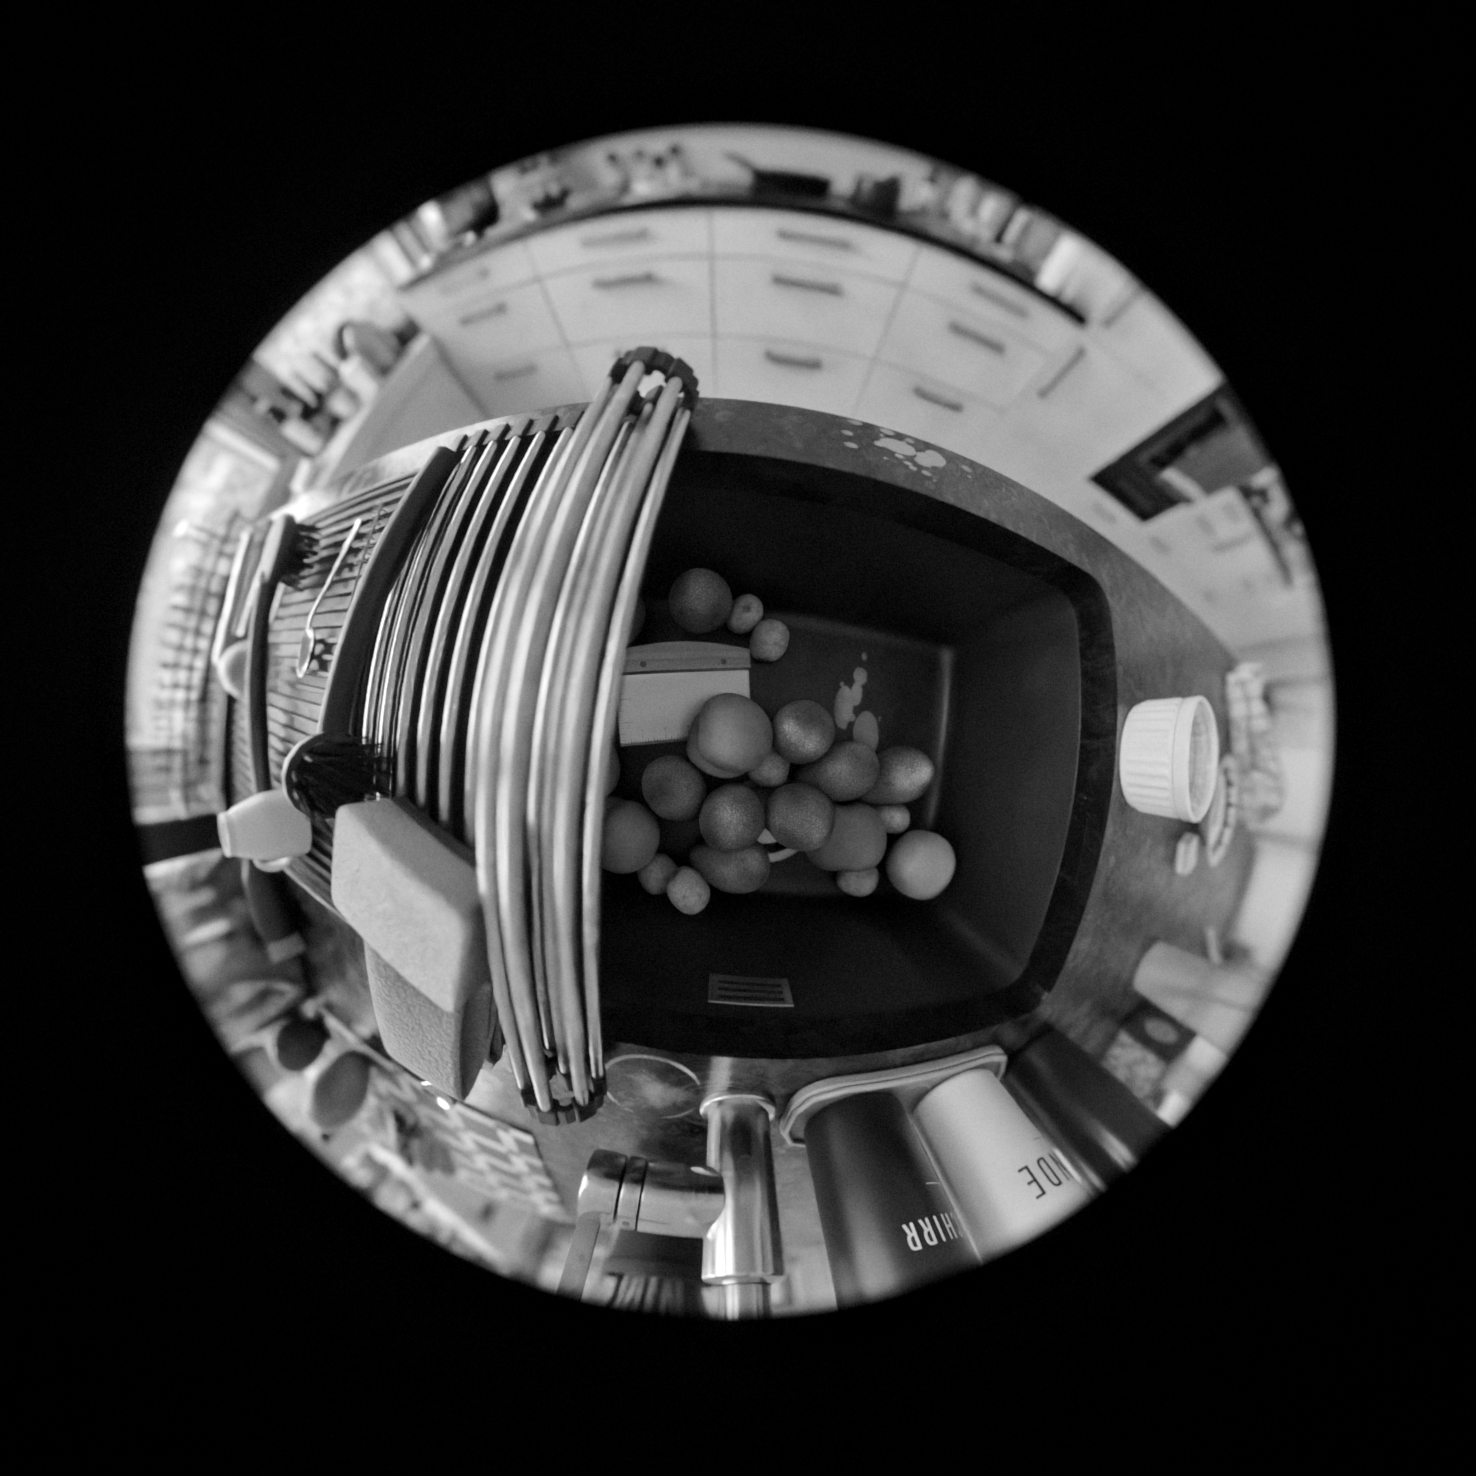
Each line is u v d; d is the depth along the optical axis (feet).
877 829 0.820
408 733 0.377
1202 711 0.273
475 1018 0.305
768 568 0.811
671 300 1.517
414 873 0.251
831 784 0.864
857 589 0.835
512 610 0.281
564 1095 0.363
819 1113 0.328
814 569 0.775
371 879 0.238
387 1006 0.227
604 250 0.950
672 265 1.163
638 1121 0.361
